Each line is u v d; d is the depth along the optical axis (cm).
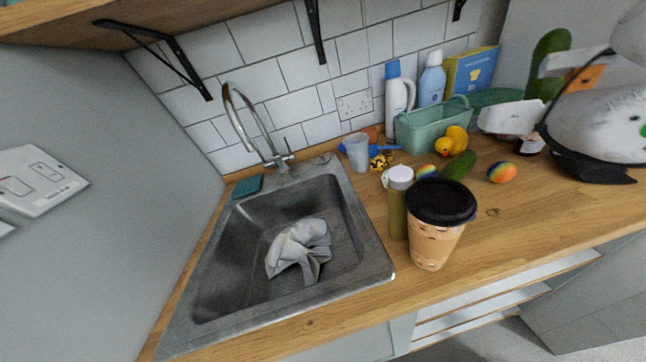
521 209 33.4
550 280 62.1
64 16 25.4
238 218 59.9
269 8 46.6
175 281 40.4
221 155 66.4
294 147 70.9
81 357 24.7
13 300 21.3
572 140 19.6
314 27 50.4
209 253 44.7
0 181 22.2
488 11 58.6
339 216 65.9
